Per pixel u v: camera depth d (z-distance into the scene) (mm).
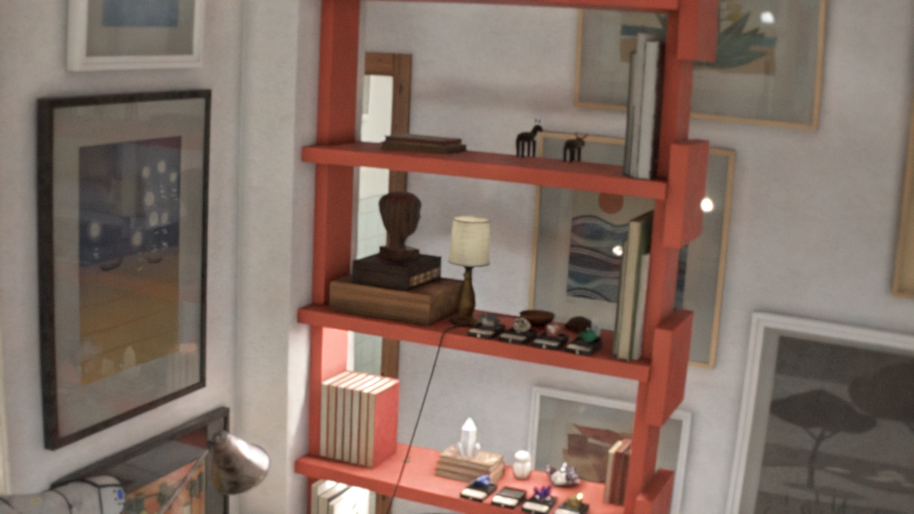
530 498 2946
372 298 3016
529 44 4018
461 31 4127
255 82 2956
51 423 2450
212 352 3048
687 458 4064
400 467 3180
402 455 3273
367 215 6316
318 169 3055
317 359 3181
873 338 3619
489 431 4415
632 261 2657
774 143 3691
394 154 2869
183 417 2968
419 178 4331
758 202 3759
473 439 3109
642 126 2568
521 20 4012
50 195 2330
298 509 3260
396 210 3028
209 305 3002
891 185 3532
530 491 3041
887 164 3525
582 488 3073
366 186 6272
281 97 2929
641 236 2644
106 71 2481
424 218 4356
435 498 3010
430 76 4222
